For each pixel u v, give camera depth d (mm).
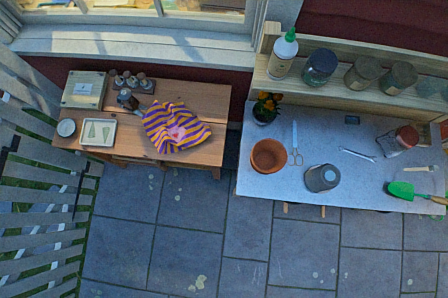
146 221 1727
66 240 1427
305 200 1000
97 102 1091
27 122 1052
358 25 711
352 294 1564
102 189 1790
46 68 1227
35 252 1681
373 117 1079
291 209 1721
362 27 715
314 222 1698
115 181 1802
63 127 1098
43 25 994
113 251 1680
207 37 948
